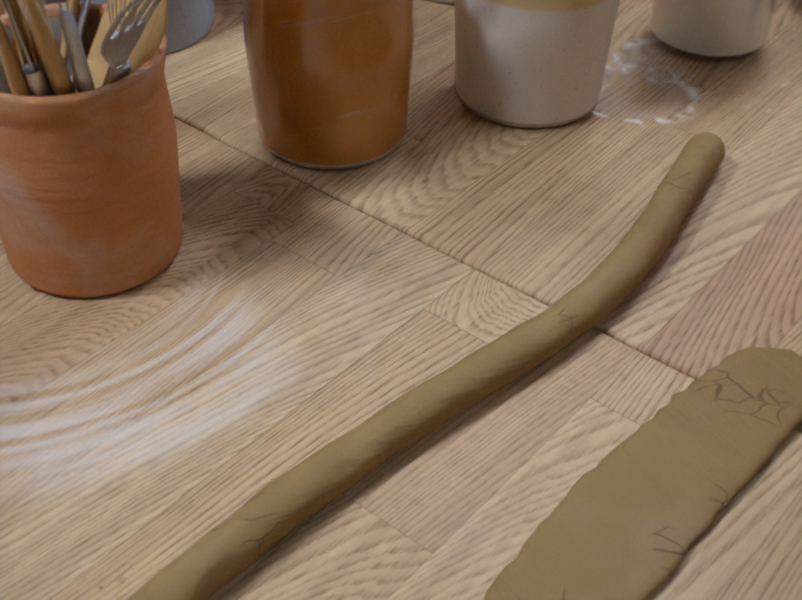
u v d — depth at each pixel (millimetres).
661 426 465
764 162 629
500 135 646
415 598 406
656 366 501
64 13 441
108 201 495
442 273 549
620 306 532
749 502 443
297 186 603
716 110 671
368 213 588
